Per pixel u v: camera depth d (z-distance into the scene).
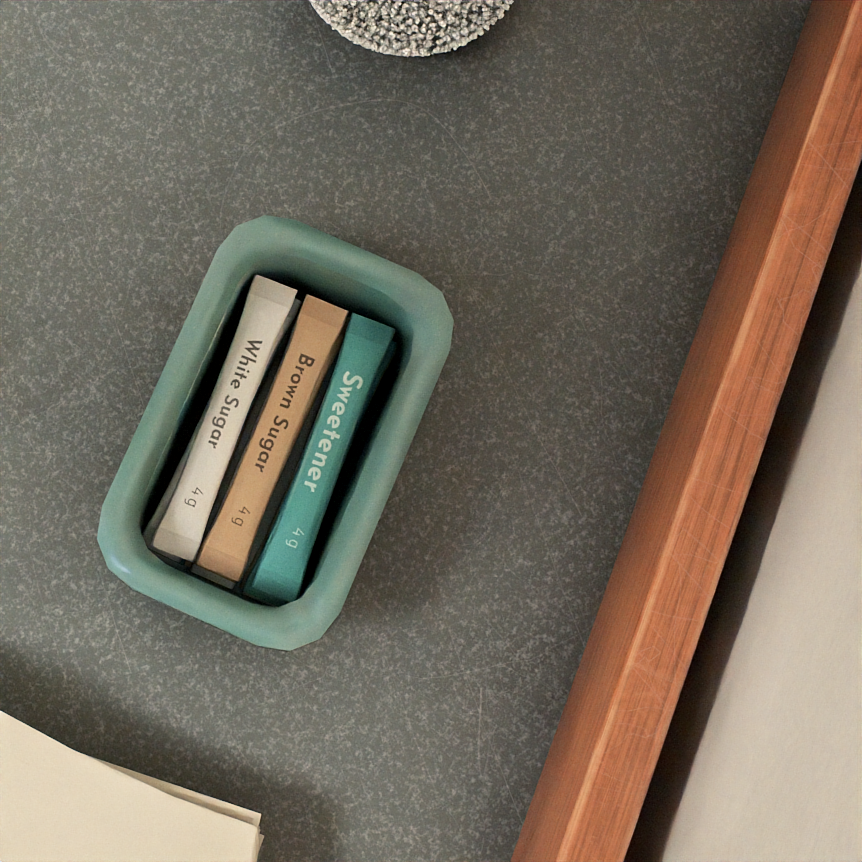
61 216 0.690
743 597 0.625
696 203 0.694
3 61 0.701
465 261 0.689
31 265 0.686
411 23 0.681
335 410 0.638
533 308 0.686
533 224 0.692
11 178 0.693
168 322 0.683
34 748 0.615
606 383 0.681
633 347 0.683
